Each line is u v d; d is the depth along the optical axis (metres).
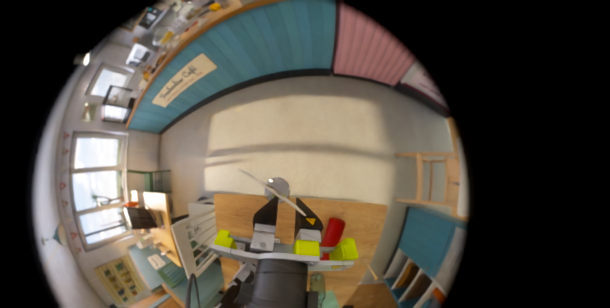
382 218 0.222
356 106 0.587
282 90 0.865
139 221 0.729
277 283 0.072
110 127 0.848
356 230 0.273
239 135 1.170
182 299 0.822
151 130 1.640
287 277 0.074
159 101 0.923
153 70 0.452
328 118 0.759
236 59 0.572
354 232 0.276
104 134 0.814
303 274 0.078
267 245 0.105
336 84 0.601
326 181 0.891
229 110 1.164
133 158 1.495
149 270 1.092
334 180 0.856
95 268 0.631
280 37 0.300
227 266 0.539
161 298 0.749
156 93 0.762
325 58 0.397
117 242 1.220
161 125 1.589
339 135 0.753
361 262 0.266
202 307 0.849
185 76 0.666
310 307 0.062
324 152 0.852
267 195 0.290
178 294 0.872
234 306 0.206
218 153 1.325
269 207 0.138
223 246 0.119
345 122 0.693
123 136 1.200
